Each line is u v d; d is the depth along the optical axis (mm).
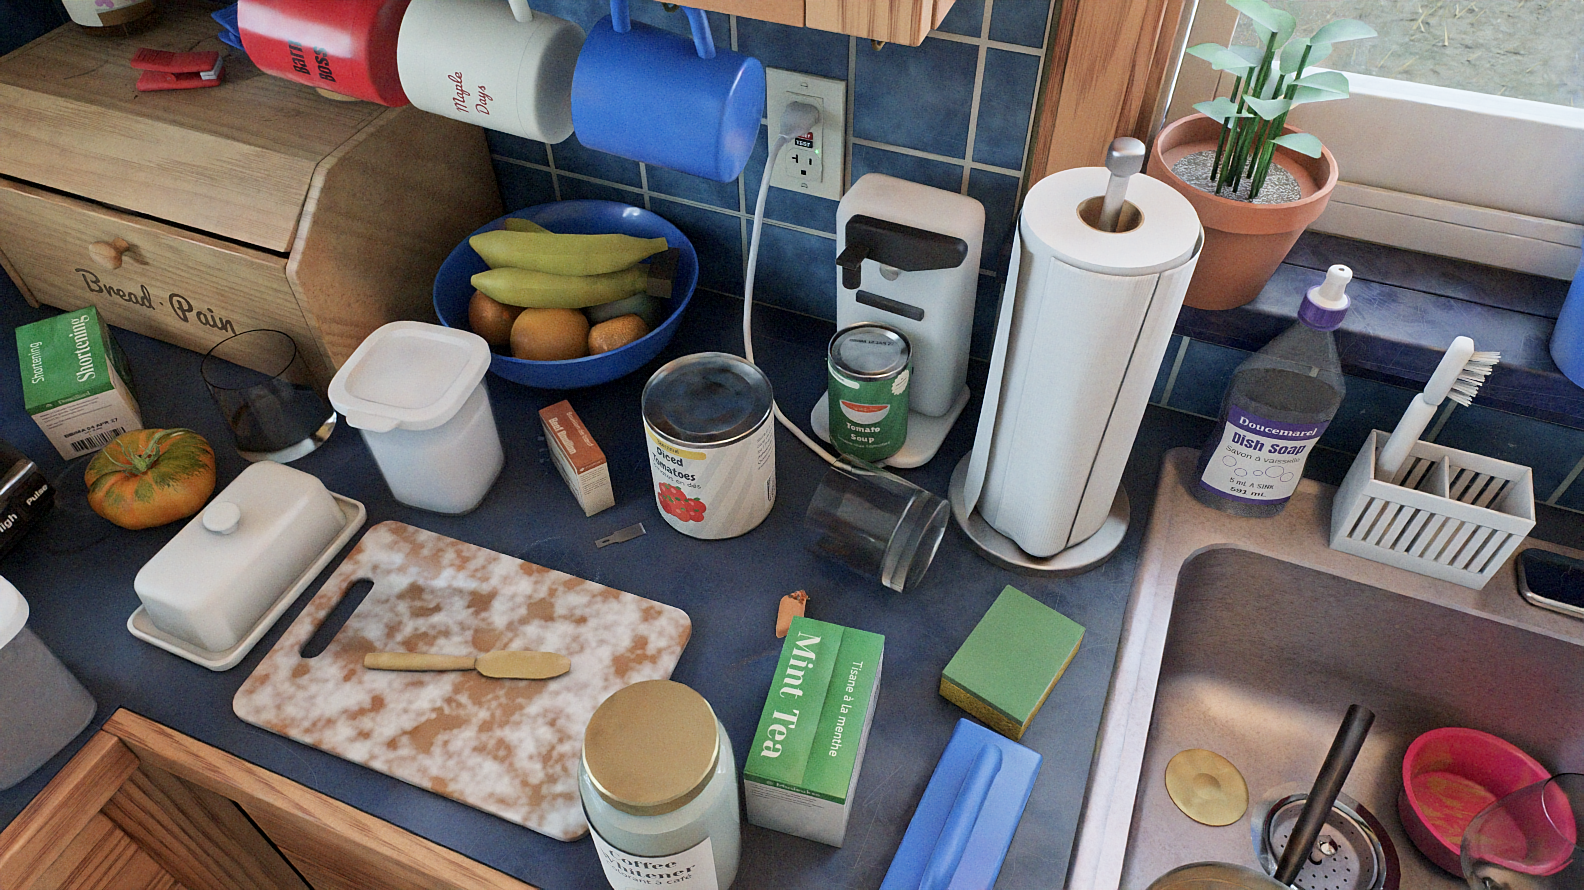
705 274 1082
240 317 952
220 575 786
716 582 846
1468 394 753
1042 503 796
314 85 727
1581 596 815
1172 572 846
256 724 759
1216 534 871
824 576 849
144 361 1031
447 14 659
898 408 872
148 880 849
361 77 696
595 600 824
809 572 852
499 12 660
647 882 612
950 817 635
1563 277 817
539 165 1068
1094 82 778
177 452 880
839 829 678
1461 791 913
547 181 1077
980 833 660
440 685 775
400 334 862
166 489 858
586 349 958
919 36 484
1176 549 861
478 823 714
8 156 950
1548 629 808
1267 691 962
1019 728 734
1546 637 814
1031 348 717
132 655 806
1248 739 952
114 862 811
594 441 867
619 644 797
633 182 1033
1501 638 831
